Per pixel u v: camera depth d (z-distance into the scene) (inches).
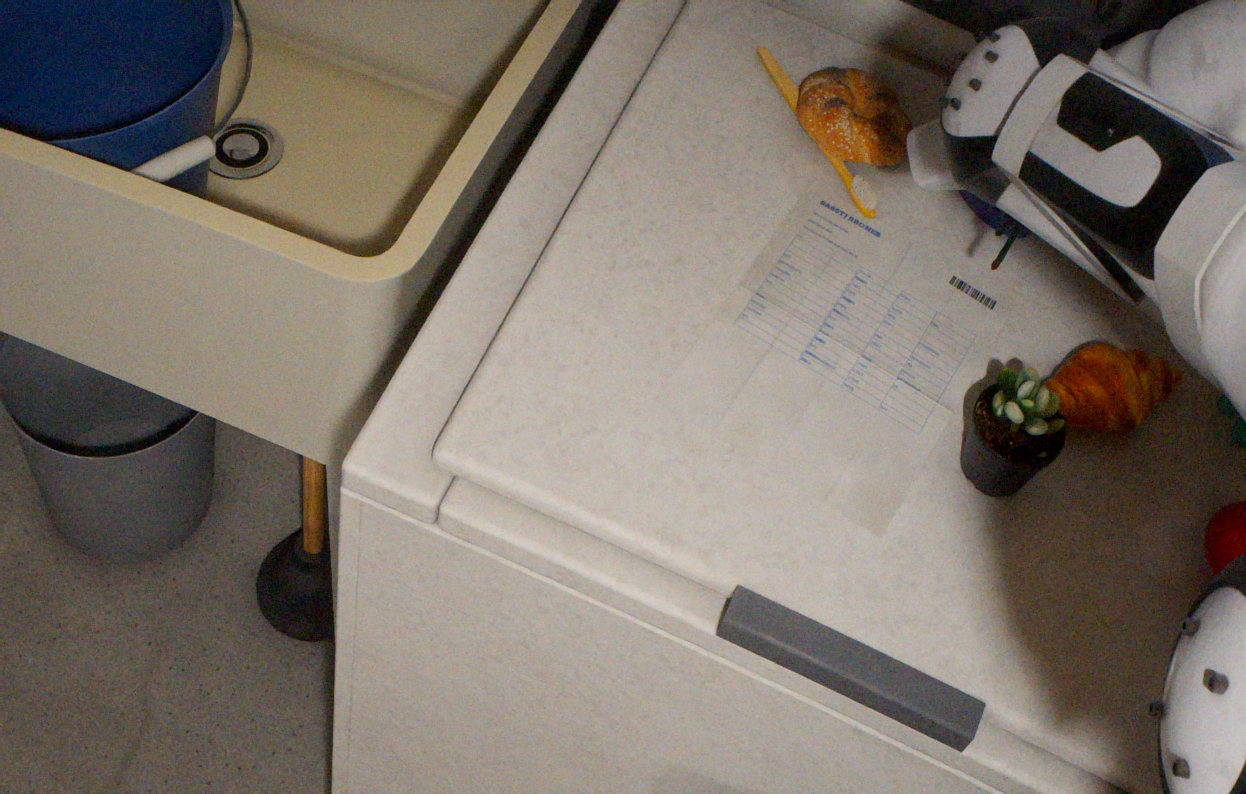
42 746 79.14
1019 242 45.31
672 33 47.74
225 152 64.34
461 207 52.85
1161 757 19.19
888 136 45.02
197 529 83.13
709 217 45.15
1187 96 28.11
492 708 51.71
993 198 28.77
